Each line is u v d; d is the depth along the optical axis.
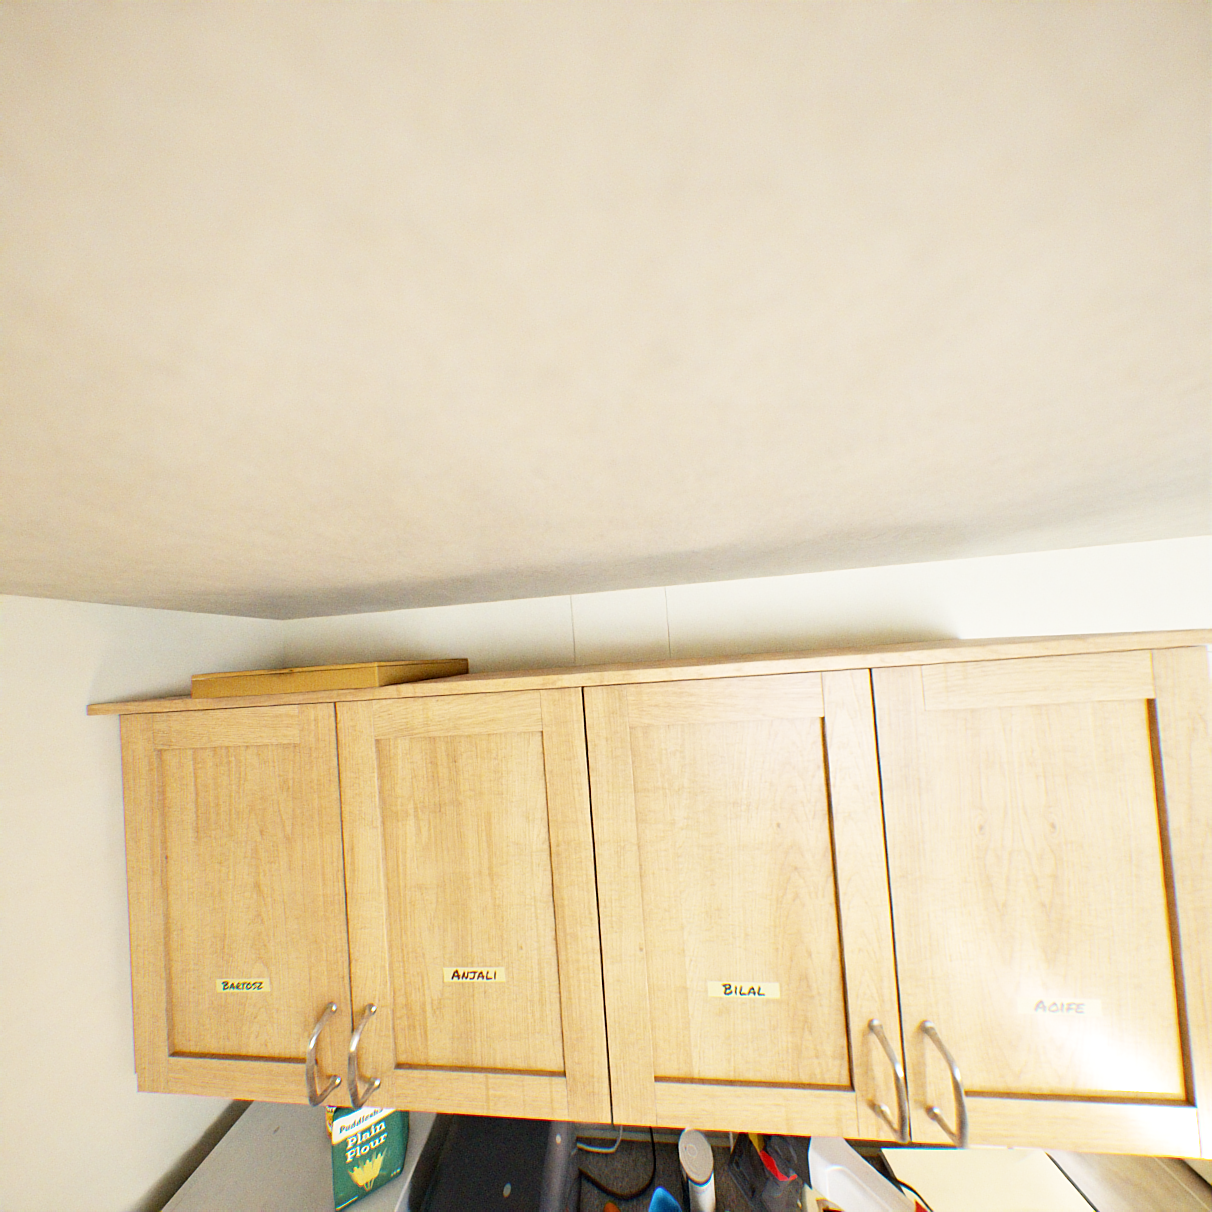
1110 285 0.152
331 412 0.195
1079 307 0.162
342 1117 0.565
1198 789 0.416
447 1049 0.519
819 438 0.253
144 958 0.567
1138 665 0.425
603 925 0.490
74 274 0.123
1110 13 0.084
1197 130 0.105
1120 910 0.430
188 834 0.571
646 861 0.493
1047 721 0.442
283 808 0.554
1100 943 0.432
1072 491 0.396
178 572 0.458
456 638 0.858
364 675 0.507
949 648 0.437
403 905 0.530
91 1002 0.554
